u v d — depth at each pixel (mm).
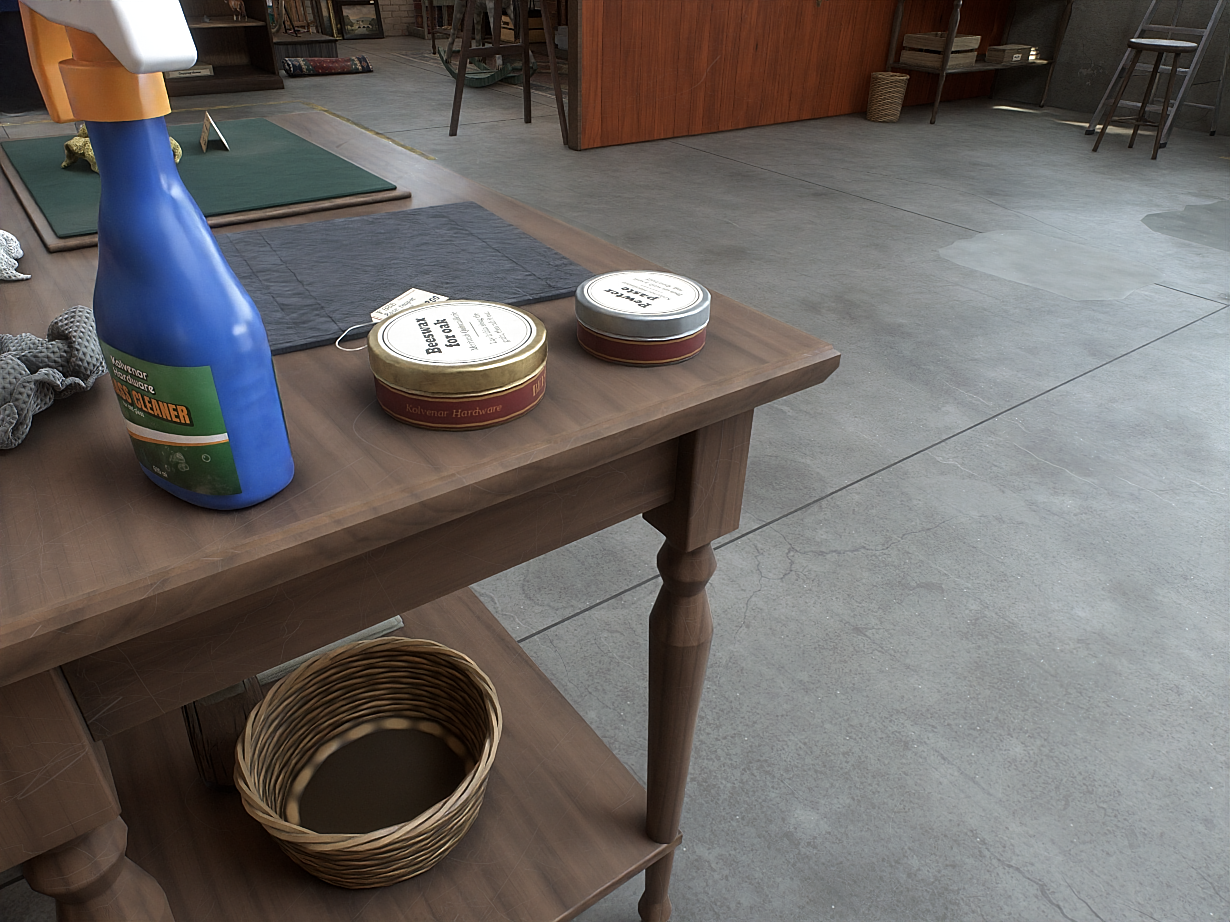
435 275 629
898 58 5441
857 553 1554
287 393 474
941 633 1380
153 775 885
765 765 1153
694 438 560
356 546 391
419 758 902
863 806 1102
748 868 1025
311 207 766
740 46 4643
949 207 3584
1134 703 1263
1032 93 5944
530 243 698
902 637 1370
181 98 5313
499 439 437
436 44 8057
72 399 462
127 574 340
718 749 1173
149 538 360
